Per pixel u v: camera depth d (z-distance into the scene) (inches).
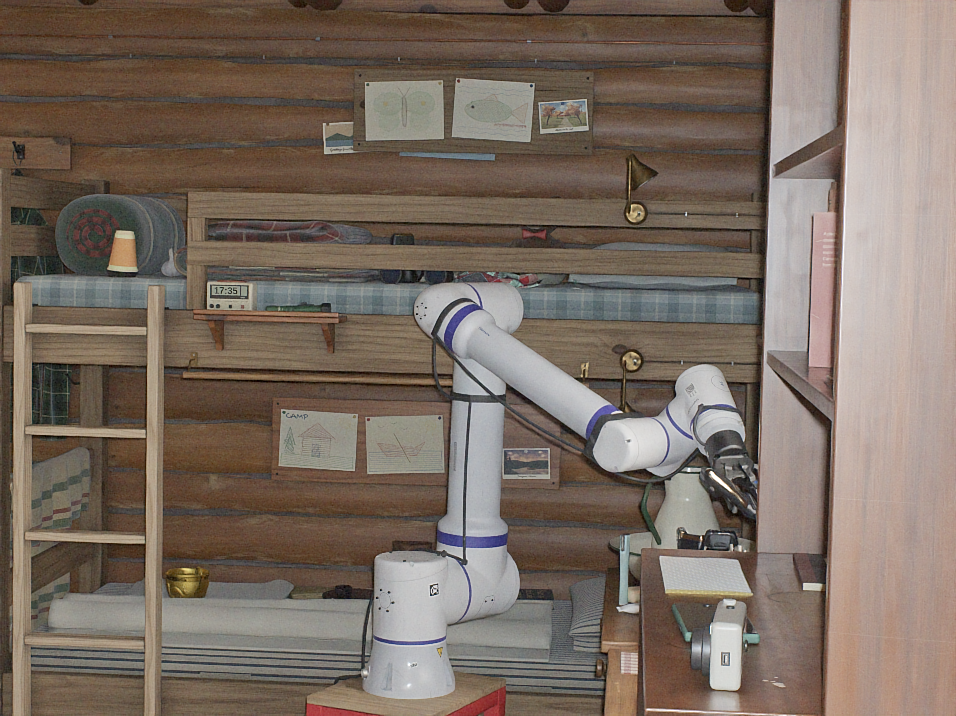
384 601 145.61
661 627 71.98
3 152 205.14
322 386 204.94
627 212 163.81
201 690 170.92
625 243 177.15
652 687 62.14
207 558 207.79
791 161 78.04
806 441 89.60
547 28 199.82
